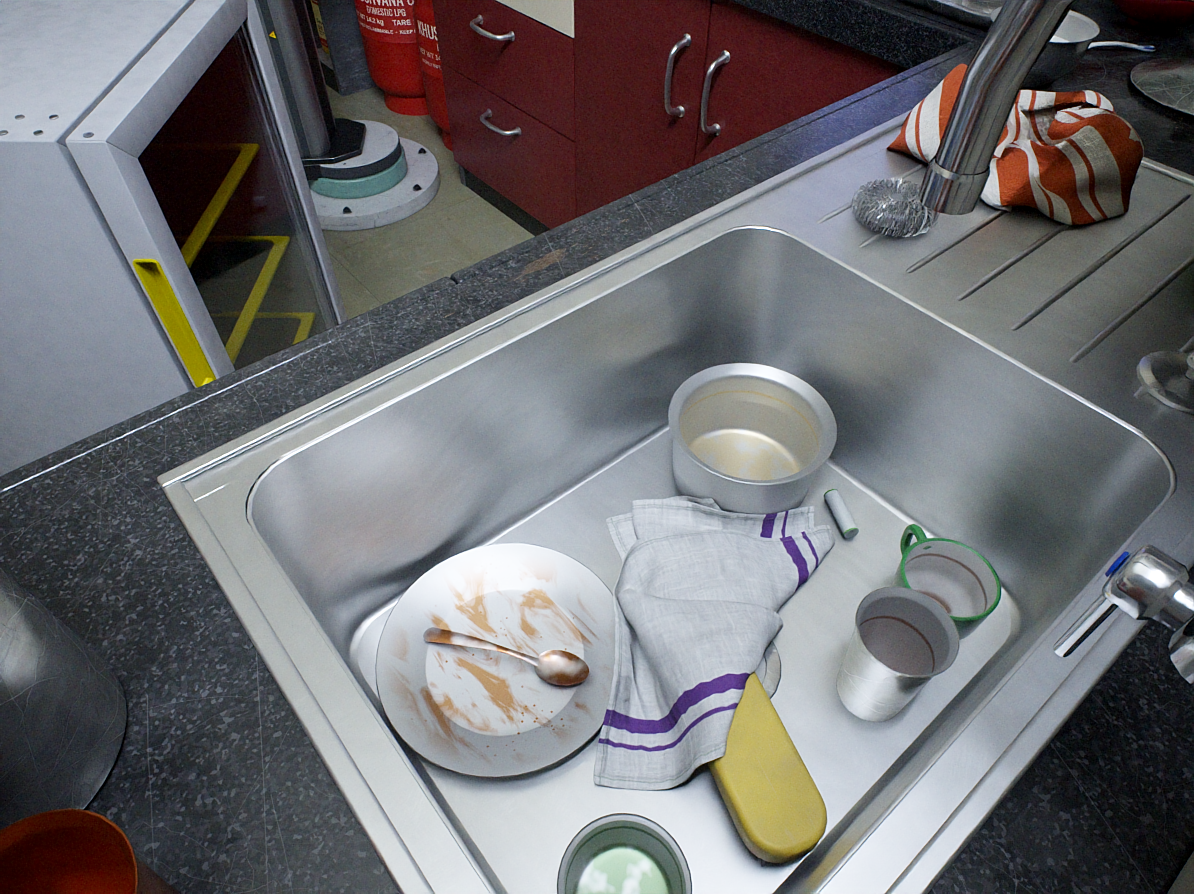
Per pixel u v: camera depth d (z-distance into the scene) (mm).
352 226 2173
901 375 658
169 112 884
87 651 378
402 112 2655
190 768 378
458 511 658
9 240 850
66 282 892
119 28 956
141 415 537
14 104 817
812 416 718
